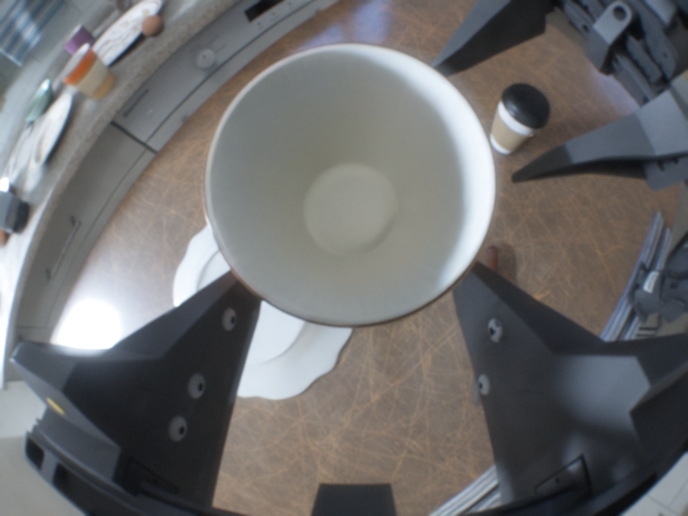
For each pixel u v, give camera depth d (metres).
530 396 0.054
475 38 0.089
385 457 0.341
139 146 0.511
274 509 0.344
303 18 0.556
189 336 0.061
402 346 0.362
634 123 0.057
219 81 0.551
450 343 0.354
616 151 0.065
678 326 0.851
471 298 0.083
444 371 0.350
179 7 0.383
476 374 0.081
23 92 0.385
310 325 0.361
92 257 0.457
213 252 0.388
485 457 0.320
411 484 0.329
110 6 0.451
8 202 0.305
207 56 0.452
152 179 0.456
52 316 0.537
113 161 0.478
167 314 0.065
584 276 0.337
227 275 0.085
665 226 0.314
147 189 0.454
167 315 0.065
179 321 0.063
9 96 0.330
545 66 0.391
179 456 0.052
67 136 0.373
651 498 0.302
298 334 0.357
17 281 0.355
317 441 0.356
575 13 0.065
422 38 0.428
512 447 0.058
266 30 0.523
